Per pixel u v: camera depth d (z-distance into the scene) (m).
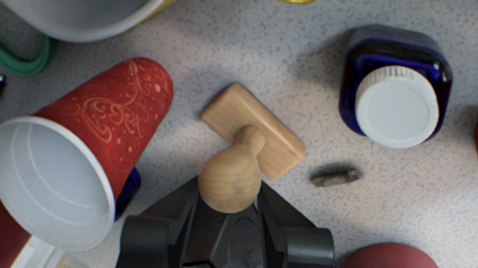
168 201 0.189
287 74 0.222
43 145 0.189
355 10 0.187
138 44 0.212
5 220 0.244
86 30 0.110
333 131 0.246
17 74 0.216
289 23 0.198
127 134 0.181
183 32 0.206
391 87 0.160
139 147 0.198
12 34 0.207
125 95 0.183
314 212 0.295
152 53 0.217
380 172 0.263
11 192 0.175
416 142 0.177
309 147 0.257
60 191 0.202
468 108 0.218
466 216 0.276
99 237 0.185
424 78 0.166
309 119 0.242
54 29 0.108
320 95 0.229
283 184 0.281
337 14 0.190
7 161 0.165
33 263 1.519
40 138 0.184
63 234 0.194
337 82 0.222
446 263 0.312
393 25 0.190
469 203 0.268
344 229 0.303
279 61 0.216
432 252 0.306
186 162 0.278
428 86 0.164
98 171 0.152
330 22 0.194
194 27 0.203
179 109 0.247
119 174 0.176
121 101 0.179
